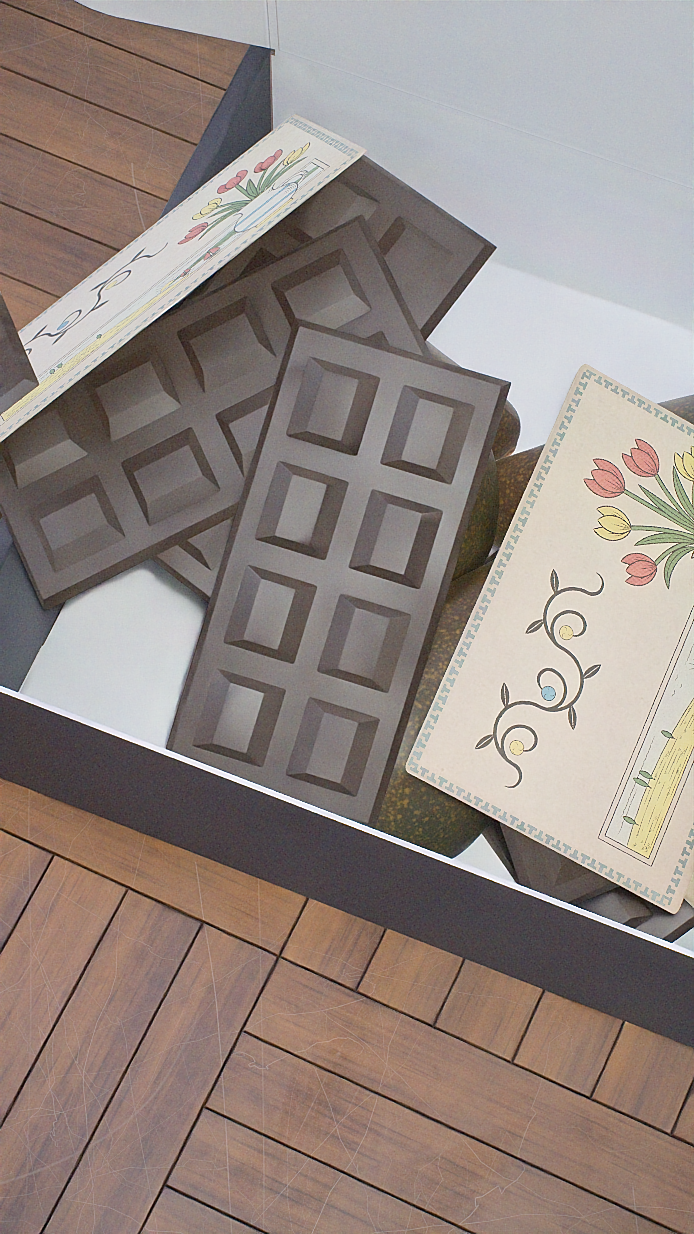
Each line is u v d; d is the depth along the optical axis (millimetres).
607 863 726
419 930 770
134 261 778
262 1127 755
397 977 775
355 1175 750
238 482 737
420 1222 744
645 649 745
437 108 820
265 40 822
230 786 726
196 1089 760
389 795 734
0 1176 749
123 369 747
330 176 719
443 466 723
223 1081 761
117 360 750
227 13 811
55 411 747
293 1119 756
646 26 740
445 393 725
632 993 745
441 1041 767
